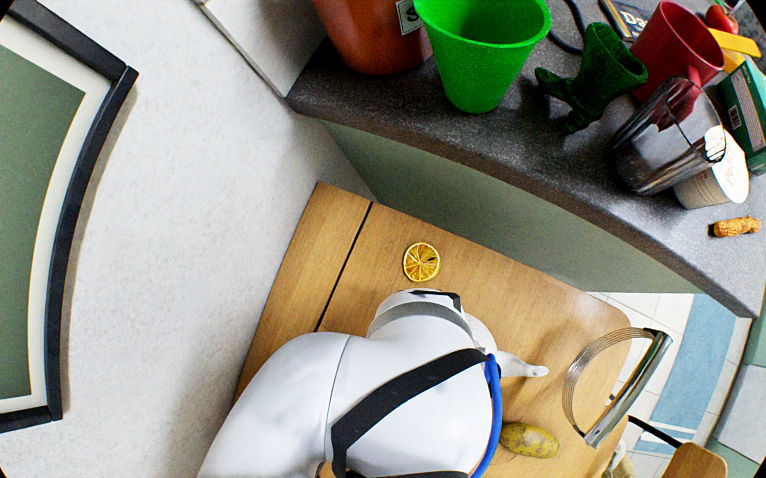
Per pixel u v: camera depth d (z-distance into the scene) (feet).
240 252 1.059
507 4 0.493
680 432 2.443
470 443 0.349
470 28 0.613
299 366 0.413
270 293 1.369
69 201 0.344
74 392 0.432
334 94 0.845
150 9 0.347
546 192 0.752
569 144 0.697
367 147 1.286
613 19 0.677
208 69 0.586
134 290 0.624
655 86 0.545
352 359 0.443
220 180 0.821
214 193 0.818
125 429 0.632
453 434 0.348
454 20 0.586
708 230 0.560
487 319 1.179
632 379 0.647
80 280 0.443
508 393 1.118
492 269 1.201
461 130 0.759
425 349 0.480
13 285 0.252
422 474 0.274
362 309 1.280
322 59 0.875
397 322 0.581
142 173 0.544
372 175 1.731
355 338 0.506
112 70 0.324
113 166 0.458
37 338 0.314
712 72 0.340
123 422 0.623
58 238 0.338
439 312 0.607
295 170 1.194
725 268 0.525
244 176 0.919
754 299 0.462
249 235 1.075
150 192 0.589
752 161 0.457
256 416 0.314
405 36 0.650
